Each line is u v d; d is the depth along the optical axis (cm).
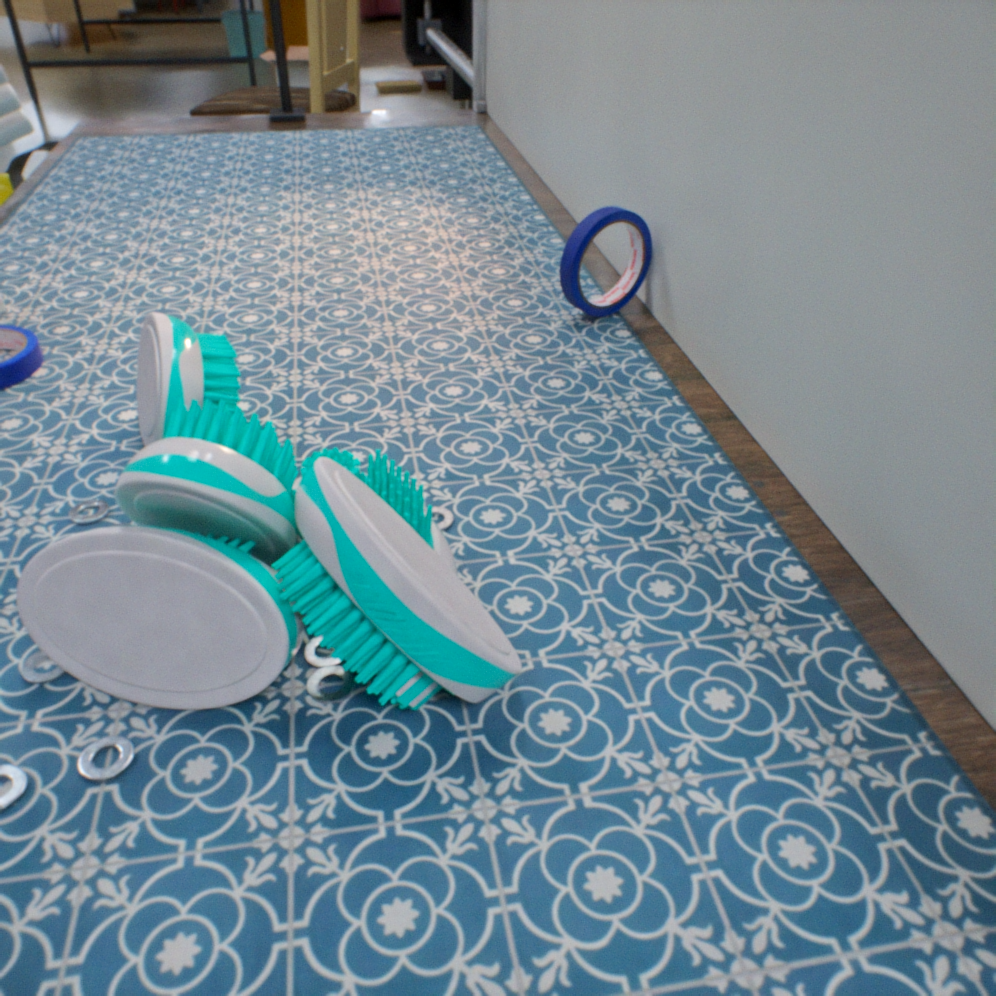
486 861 34.8
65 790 37.4
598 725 40.6
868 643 45.3
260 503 39.0
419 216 102.8
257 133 136.3
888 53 43.5
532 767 38.6
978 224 38.5
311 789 37.5
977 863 35.0
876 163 45.2
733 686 42.6
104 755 38.9
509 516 54.0
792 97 52.7
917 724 40.8
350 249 93.3
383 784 37.8
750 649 44.7
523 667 43.5
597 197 93.0
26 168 372.6
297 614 39.6
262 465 41.7
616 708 41.4
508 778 38.1
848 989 30.9
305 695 41.9
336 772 38.3
